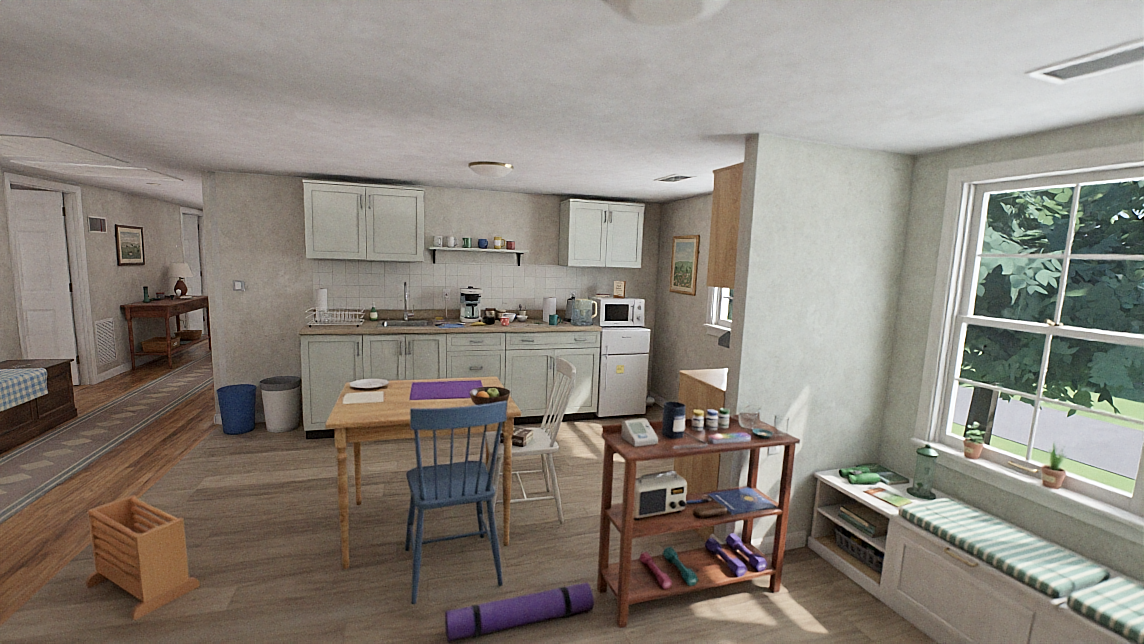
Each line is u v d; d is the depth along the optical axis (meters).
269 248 4.118
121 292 5.716
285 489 3.094
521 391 4.357
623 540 1.984
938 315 2.434
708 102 1.846
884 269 2.591
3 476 3.060
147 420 4.179
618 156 2.885
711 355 4.338
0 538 2.422
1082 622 1.528
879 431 2.748
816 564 2.511
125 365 5.766
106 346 5.415
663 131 2.288
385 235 4.088
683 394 2.901
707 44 1.351
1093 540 1.860
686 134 2.326
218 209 3.964
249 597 2.115
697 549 2.411
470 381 3.006
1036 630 1.658
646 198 4.789
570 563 2.459
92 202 5.176
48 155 3.322
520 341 4.292
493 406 2.080
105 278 5.407
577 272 4.995
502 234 4.712
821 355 2.536
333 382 3.862
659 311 5.245
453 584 2.266
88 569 2.233
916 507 2.146
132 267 5.951
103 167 3.757
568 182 3.955
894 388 2.676
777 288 2.389
